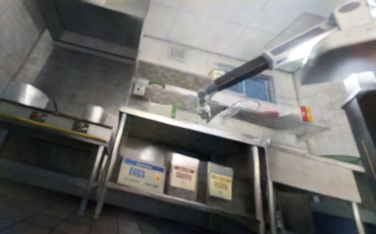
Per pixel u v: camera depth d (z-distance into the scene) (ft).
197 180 4.155
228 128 5.948
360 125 2.176
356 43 1.892
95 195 4.519
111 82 6.189
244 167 4.260
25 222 2.027
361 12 1.986
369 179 2.059
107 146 3.352
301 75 2.604
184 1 5.659
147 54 6.933
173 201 3.107
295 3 4.984
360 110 2.170
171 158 3.969
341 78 2.369
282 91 6.900
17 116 3.400
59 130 3.279
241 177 4.275
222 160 5.460
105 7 4.581
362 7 1.999
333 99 5.586
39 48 6.471
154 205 4.721
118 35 6.596
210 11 5.764
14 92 3.988
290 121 5.344
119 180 3.428
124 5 4.691
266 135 5.996
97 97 5.884
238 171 4.432
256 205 3.275
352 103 2.311
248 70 2.845
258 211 3.208
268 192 3.389
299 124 5.354
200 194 3.873
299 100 6.720
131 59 6.459
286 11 5.231
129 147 5.311
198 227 4.494
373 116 2.044
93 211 3.384
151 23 6.726
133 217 3.745
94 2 4.605
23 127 3.574
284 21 5.511
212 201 3.602
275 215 3.183
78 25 6.598
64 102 5.679
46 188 4.615
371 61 2.042
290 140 6.017
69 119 3.488
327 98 5.766
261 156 3.838
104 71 6.351
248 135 5.860
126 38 6.643
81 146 4.366
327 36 2.081
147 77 6.270
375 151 1.955
